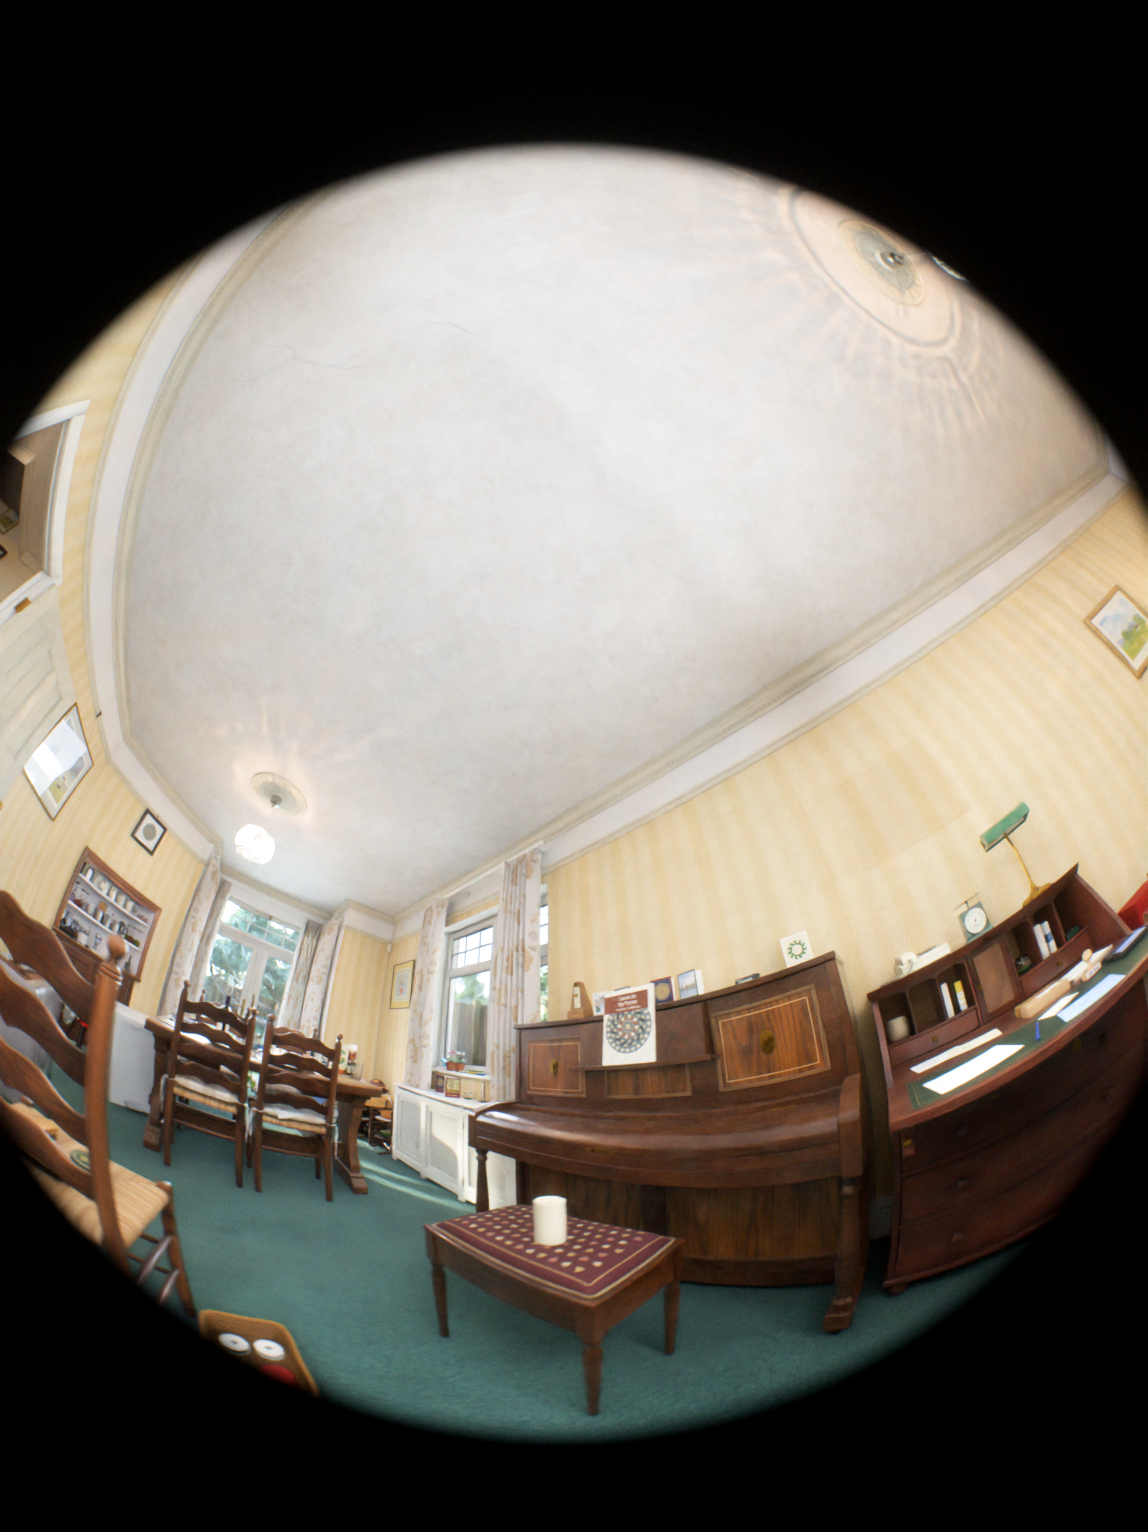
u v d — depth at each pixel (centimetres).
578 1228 48.0
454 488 108.3
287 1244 35.5
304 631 147.4
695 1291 36.6
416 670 172.7
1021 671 72.2
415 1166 160.9
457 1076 217.9
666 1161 63.9
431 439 91.0
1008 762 74.8
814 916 123.0
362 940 380.9
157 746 188.7
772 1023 87.7
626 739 212.6
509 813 263.2
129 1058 71.4
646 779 229.4
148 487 57.4
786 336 45.5
